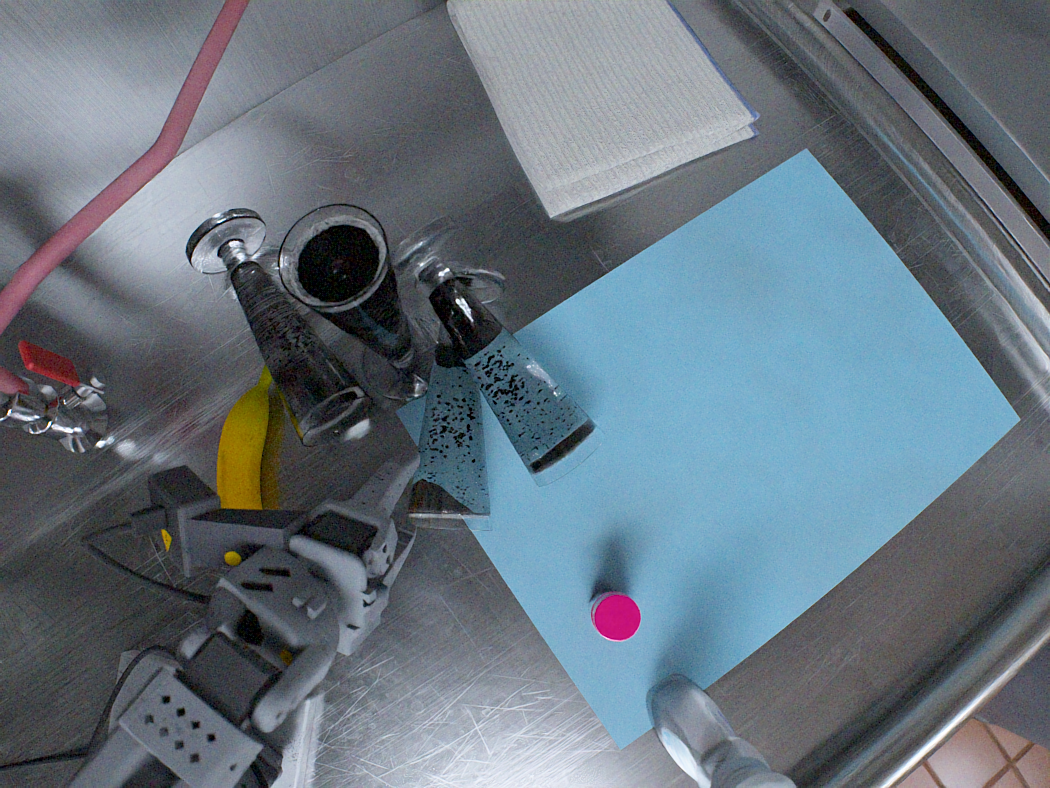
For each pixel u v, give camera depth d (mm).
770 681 450
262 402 478
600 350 508
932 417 495
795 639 457
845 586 466
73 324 518
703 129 535
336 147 554
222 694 248
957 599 462
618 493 483
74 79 427
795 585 466
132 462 489
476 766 438
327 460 490
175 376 506
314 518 337
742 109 542
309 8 509
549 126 536
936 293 520
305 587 304
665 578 468
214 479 487
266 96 564
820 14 596
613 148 531
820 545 472
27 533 475
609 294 519
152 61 458
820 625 459
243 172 549
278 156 553
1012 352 508
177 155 555
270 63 534
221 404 500
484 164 548
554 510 480
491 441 492
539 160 528
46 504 481
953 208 506
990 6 508
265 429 481
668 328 512
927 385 501
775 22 556
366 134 556
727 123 537
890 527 475
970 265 527
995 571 466
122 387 504
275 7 488
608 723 444
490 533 477
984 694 408
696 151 540
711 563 470
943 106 677
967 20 503
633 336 511
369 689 451
